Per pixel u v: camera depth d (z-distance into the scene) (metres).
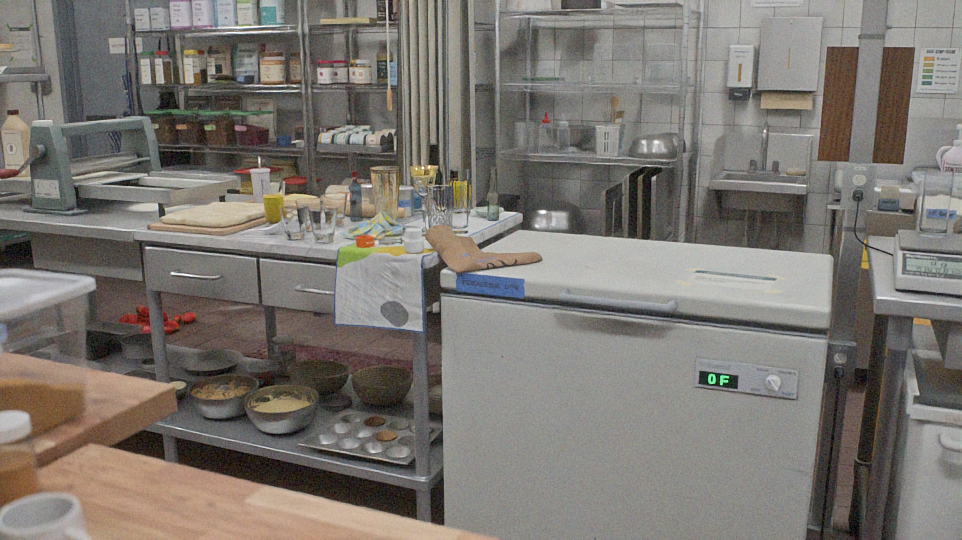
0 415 0.972
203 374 3.122
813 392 1.875
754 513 1.995
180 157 5.388
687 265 2.209
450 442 2.286
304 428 2.686
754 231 3.979
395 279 2.192
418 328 2.197
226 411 2.699
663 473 2.064
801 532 1.960
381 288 2.213
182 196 2.710
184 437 2.682
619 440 2.089
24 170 3.032
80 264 2.756
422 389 2.298
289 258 2.342
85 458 1.080
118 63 5.673
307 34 4.338
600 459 2.121
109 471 1.046
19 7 5.778
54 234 2.773
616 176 4.404
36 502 0.785
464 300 2.169
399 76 4.056
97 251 2.711
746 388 1.929
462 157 4.022
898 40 3.746
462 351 2.206
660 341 1.989
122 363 3.264
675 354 1.982
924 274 1.765
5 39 5.901
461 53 3.902
